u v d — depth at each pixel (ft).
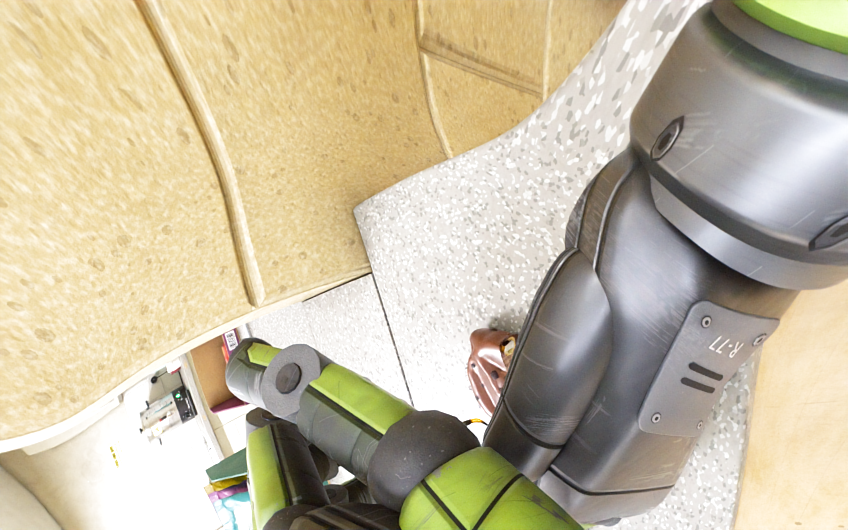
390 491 0.233
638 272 0.202
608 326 0.244
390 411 0.248
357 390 0.259
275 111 0.652
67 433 5.656
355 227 0.873
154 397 7.747
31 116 0.490
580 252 0.235
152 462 8.012
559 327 0.261
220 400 2.572
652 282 0.199
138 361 0.652
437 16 0.836
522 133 0.414
